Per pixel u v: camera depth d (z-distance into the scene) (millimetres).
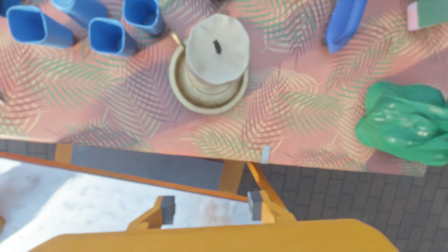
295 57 522
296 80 532
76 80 485
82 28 467
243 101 529
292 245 109
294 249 106
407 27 535
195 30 168
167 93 509
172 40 489
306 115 551
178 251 106
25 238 609
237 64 174
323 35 519
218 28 170
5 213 591
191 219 647
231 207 652
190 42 167
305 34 514
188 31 489
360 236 114
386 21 527
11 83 474
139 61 490
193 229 120
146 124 517
